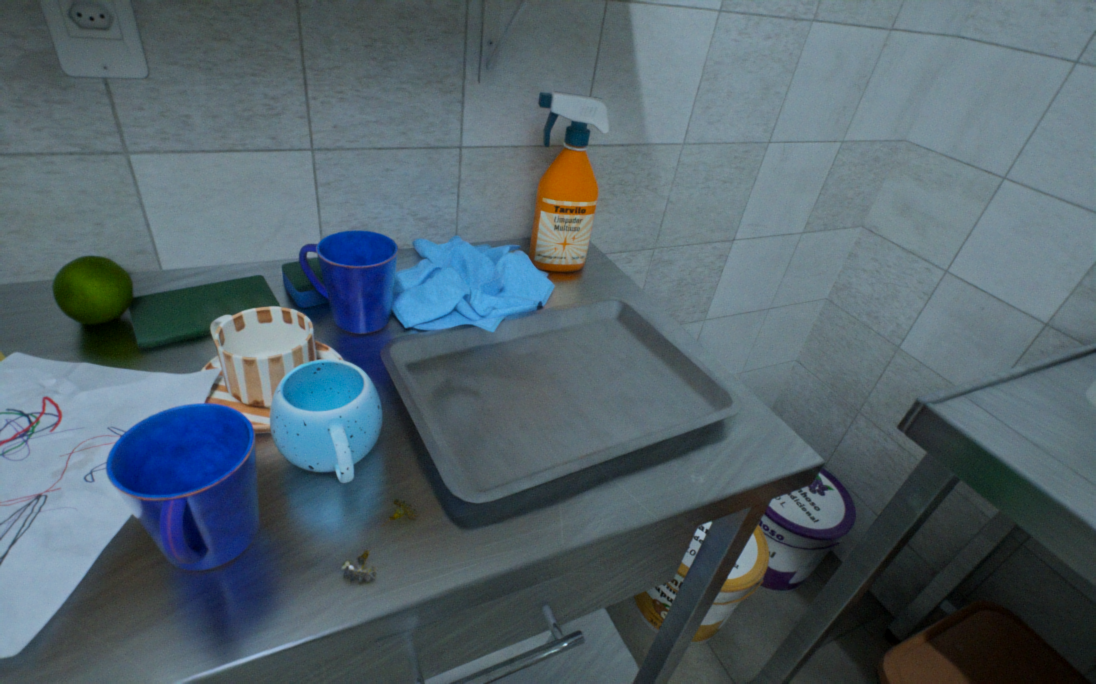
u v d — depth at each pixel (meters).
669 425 0.622
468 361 0.667
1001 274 1.111
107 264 0.617
